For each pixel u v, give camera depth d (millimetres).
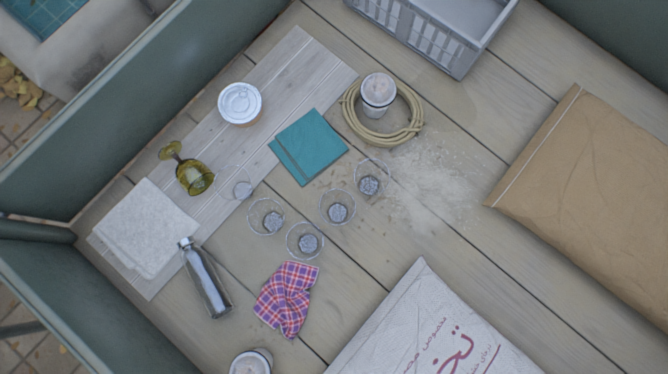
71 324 835
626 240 1011
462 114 1230
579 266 1093
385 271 1144
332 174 1195
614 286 1048
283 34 1281
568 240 1047
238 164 1199
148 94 1060
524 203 1070
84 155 1025
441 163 1201
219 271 1145
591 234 1025
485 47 1240
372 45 1273
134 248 1146
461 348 970
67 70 1730
